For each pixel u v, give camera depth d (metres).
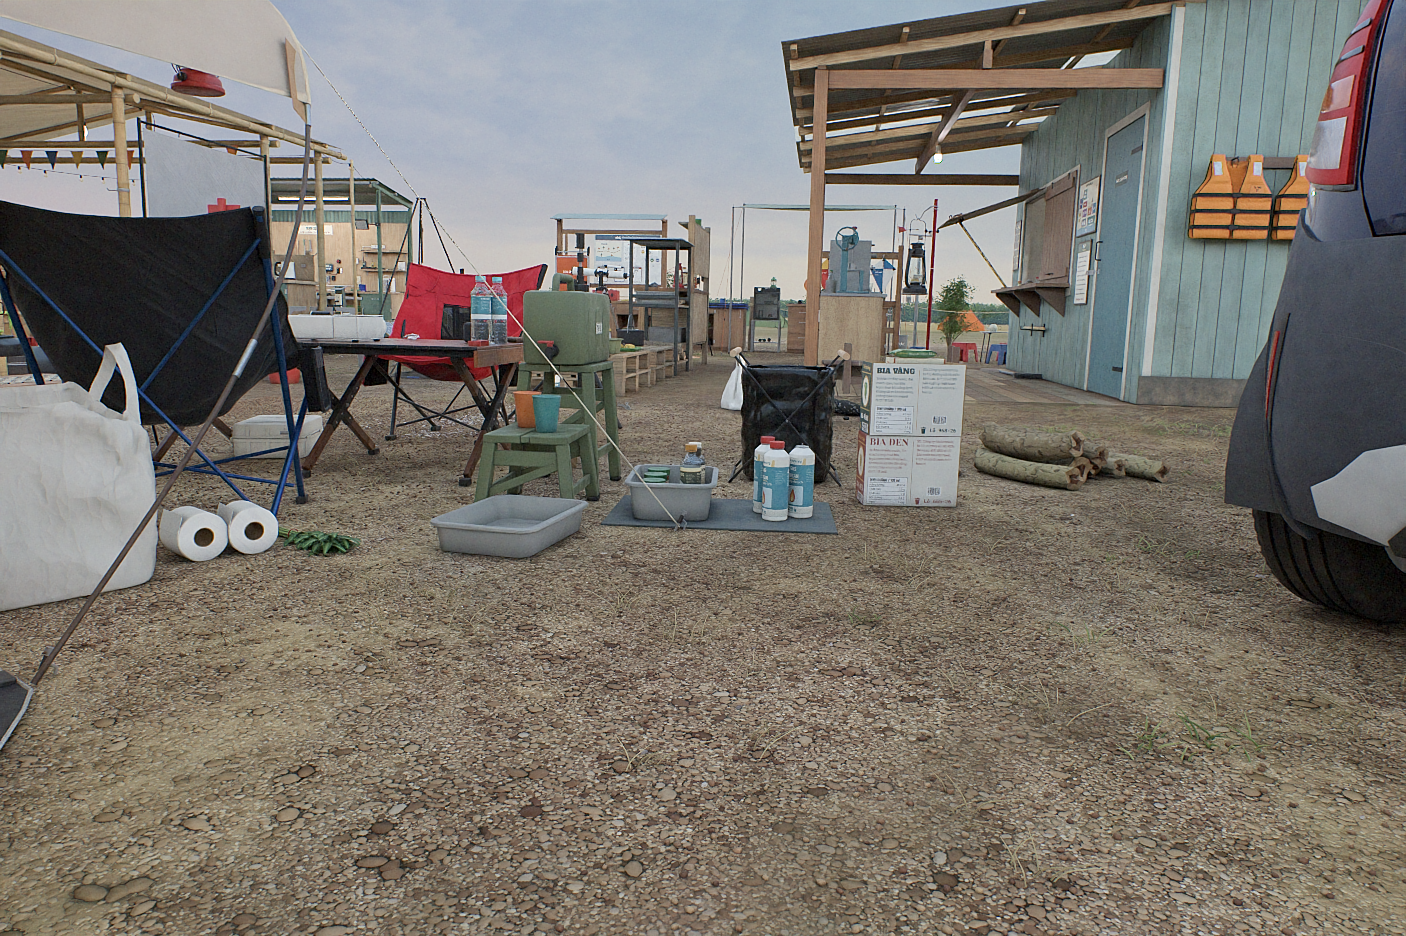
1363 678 1.536
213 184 8.880
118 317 2.142
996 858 0.996
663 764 1.188
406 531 2.401
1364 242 1.388
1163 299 6.704
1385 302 1.343
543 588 1.934
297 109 1.844
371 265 16.349
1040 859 0.995
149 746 1.201
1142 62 6.995
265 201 9.845
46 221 2.007
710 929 0.869
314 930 0.854
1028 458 3.437
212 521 2.084
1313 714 1.387
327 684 1.414
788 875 0.957
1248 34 6.379
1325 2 6.292
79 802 1.061
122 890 0.904
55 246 2.031
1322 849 1.025
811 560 2.209
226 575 1.971
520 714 1.325
